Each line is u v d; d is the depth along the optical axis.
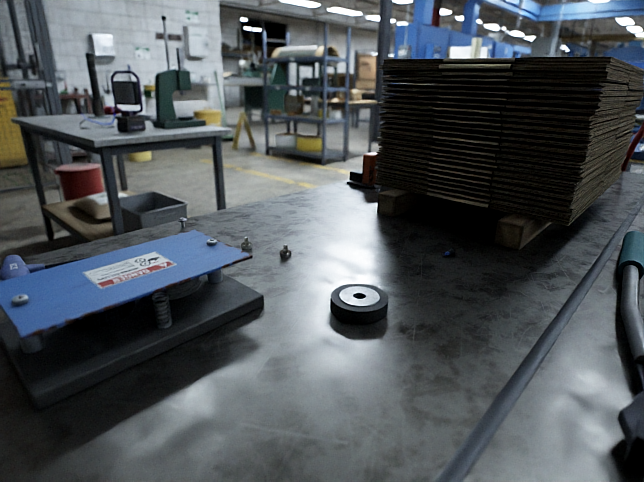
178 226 0.658
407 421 0.286
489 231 0.663
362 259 0.549
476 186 0.653
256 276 0.495
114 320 0.356
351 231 0.651
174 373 0.329
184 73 2.142
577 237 0.644
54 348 0.333
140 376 0.324
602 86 0.532
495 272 0.518
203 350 0.358
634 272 0.474
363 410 0.295
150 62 6.601
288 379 0.325
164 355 0.350
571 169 0.562
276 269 0.515
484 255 0.569
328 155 5.794
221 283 0.446
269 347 0.364
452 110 0.643
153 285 0.348
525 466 0.253
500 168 0.626
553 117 0.554
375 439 0.271
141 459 0.253
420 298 0.452
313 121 5.627
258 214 0.724
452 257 0.560
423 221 0.705
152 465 0.249
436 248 0.590
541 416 0.292
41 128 2.195
